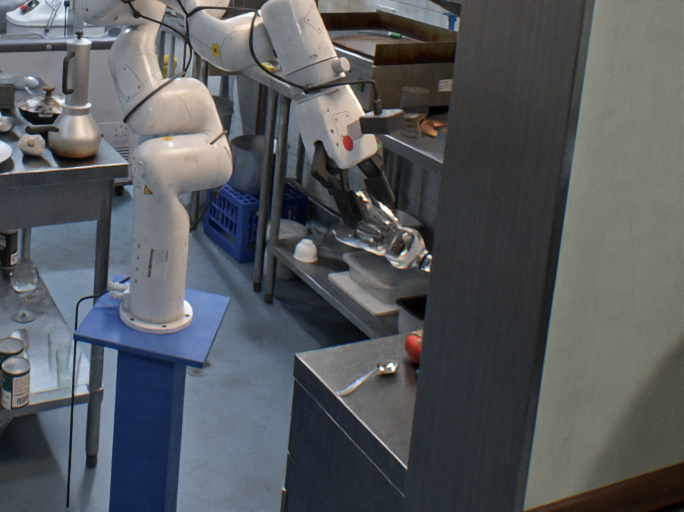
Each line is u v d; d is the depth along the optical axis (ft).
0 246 9.761
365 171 3.799
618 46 2.698
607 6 2.650
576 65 2.624
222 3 4.395
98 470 7.755
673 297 3.016
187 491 7.558
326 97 3.651
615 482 3.069
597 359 2.916
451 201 3.126
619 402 3.000
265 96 14.834
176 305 4.658
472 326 3.032
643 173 2.845
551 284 2.746
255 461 7.994
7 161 7.146
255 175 12.123
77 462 7.842
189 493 7.535
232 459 8.003
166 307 4.623
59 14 16.724
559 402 2.879
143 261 4.603
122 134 13.689
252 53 3.783
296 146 14.012
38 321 8.731
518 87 2.831
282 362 9.638
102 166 7.187
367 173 3.789
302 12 3.718
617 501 3.049
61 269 11.527
